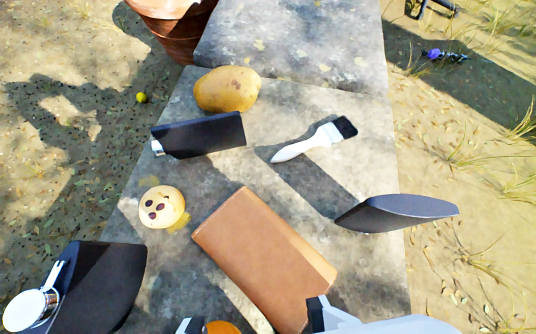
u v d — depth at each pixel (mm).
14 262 851
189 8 984
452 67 1488
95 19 1513
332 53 465
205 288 260
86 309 178
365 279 277
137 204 297
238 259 256
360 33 505
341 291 269
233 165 333
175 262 269
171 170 322
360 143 368
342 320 120
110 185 1011
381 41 497
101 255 194
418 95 1422
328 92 414
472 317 886
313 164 344
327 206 315
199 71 413
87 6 1566
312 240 293
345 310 261
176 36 1122
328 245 292
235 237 267
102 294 194
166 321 243
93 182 1012
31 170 994
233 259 256
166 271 264
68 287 160
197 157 334
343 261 284
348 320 118
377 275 280
